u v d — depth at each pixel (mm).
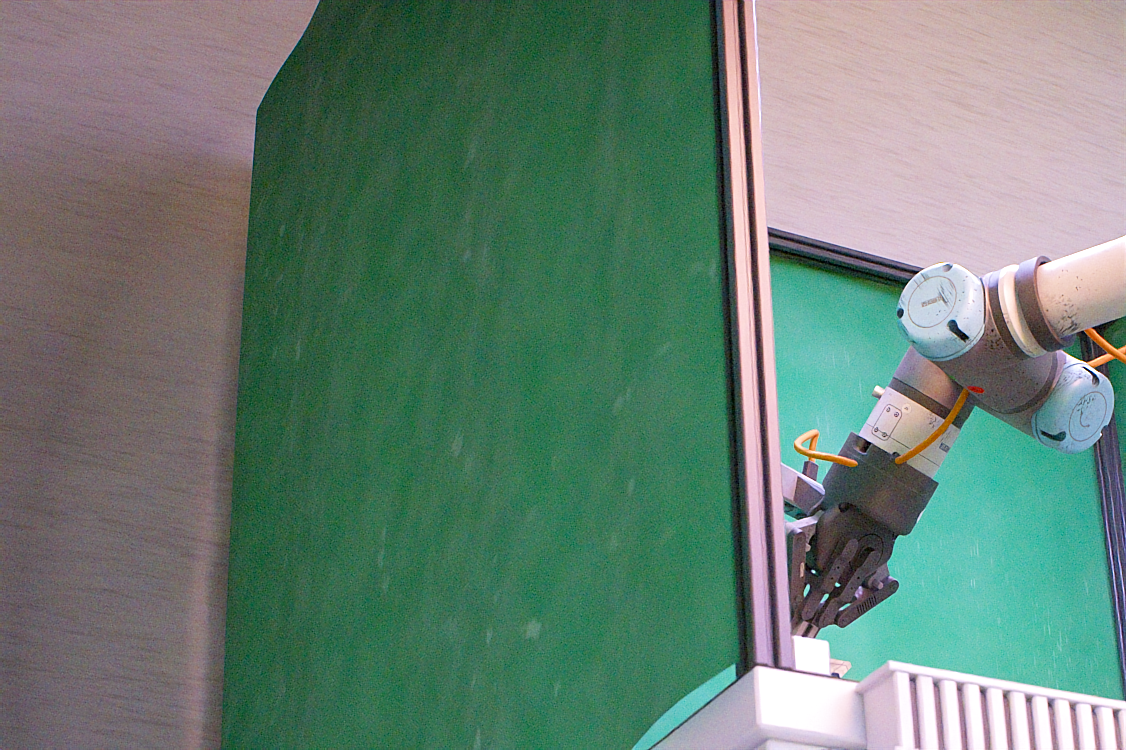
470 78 1505
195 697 1889
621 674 1133
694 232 1127
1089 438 1612
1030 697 1061
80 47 2058
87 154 2021
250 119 2129
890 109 2592
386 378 1556
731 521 1048
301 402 1751
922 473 1661
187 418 1980
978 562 2299
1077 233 2679
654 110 1193
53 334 1939
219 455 1984
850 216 2494
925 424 1657
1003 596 2297
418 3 1650
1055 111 2743
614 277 1216
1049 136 2719
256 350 1899
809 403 2265
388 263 1595
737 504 1068
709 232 1114
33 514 1870
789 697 1027
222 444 1989
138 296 1997
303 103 1915
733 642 1025
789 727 1021
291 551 1714
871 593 1722
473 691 1313
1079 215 2693
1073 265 1483
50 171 1995
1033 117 2717
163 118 2078
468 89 1506
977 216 2600
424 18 1631
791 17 2565
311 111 1880
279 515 1771
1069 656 2313
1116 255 1466
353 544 1553
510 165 1382
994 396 1568
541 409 1273
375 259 1620
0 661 1808
